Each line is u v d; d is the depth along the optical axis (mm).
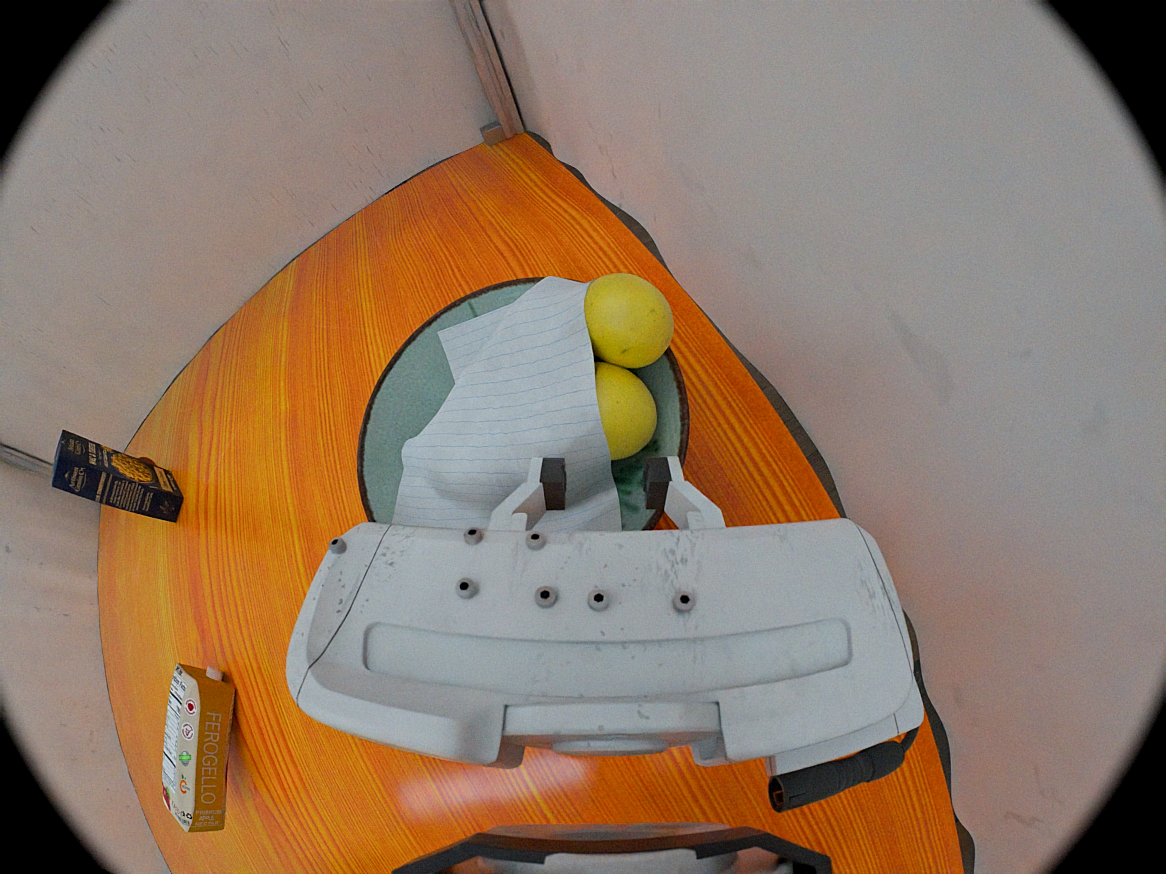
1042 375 58
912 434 134
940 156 61
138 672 280
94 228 187
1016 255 53
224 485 337
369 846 175
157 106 148
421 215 413
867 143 82
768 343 226
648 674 84
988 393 84
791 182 127
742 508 230
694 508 136
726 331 267
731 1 75
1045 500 63
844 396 178
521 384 203
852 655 77
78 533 373
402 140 408
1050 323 50
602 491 216
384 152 410
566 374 184
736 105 120
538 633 92
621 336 167
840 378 175
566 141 353
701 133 154
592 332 173
